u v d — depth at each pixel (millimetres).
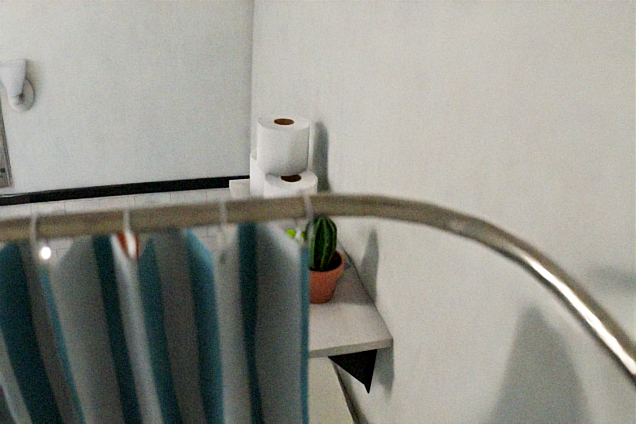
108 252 470
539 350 505
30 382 452
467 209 627
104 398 495
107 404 503
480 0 547
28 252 447
